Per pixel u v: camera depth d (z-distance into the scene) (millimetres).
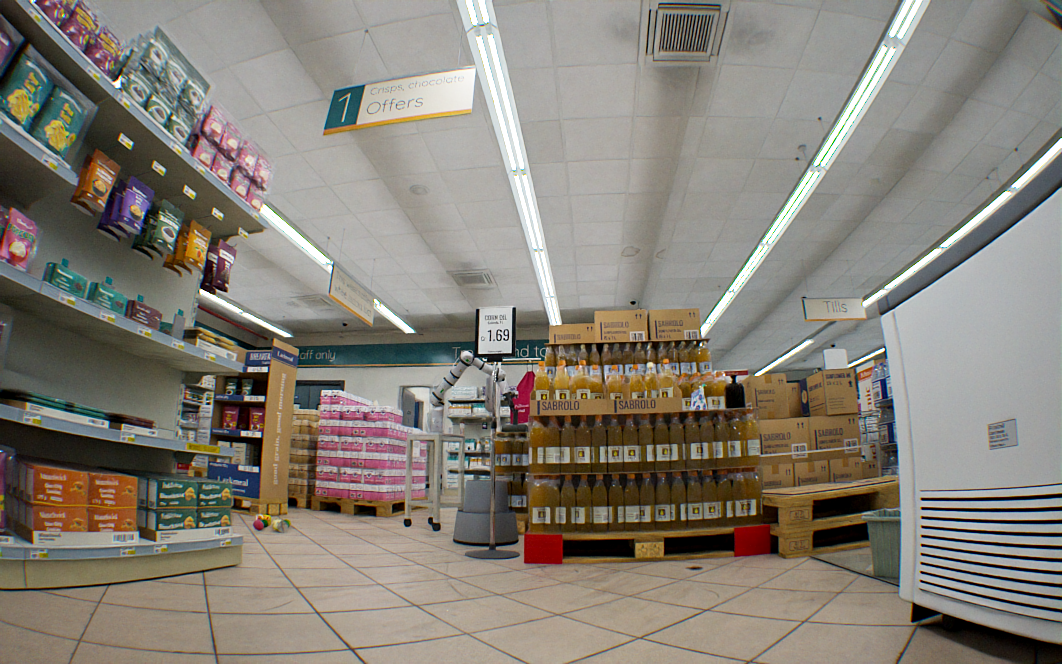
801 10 2487
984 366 687
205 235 1809
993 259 648
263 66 2995
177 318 1563
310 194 4778
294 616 1184
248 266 6491
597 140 4050
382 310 7449
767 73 3106
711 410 2400
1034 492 507
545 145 4133
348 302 5650
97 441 1419
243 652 854
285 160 4165
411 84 2594
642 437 2483
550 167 4458
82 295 1131
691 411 2416
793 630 1037
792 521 1974
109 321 1220
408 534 3167
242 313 7525
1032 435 537
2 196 959
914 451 921
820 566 1685
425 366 9365
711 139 3945
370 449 4398
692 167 4382
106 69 1100
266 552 2043
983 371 690
